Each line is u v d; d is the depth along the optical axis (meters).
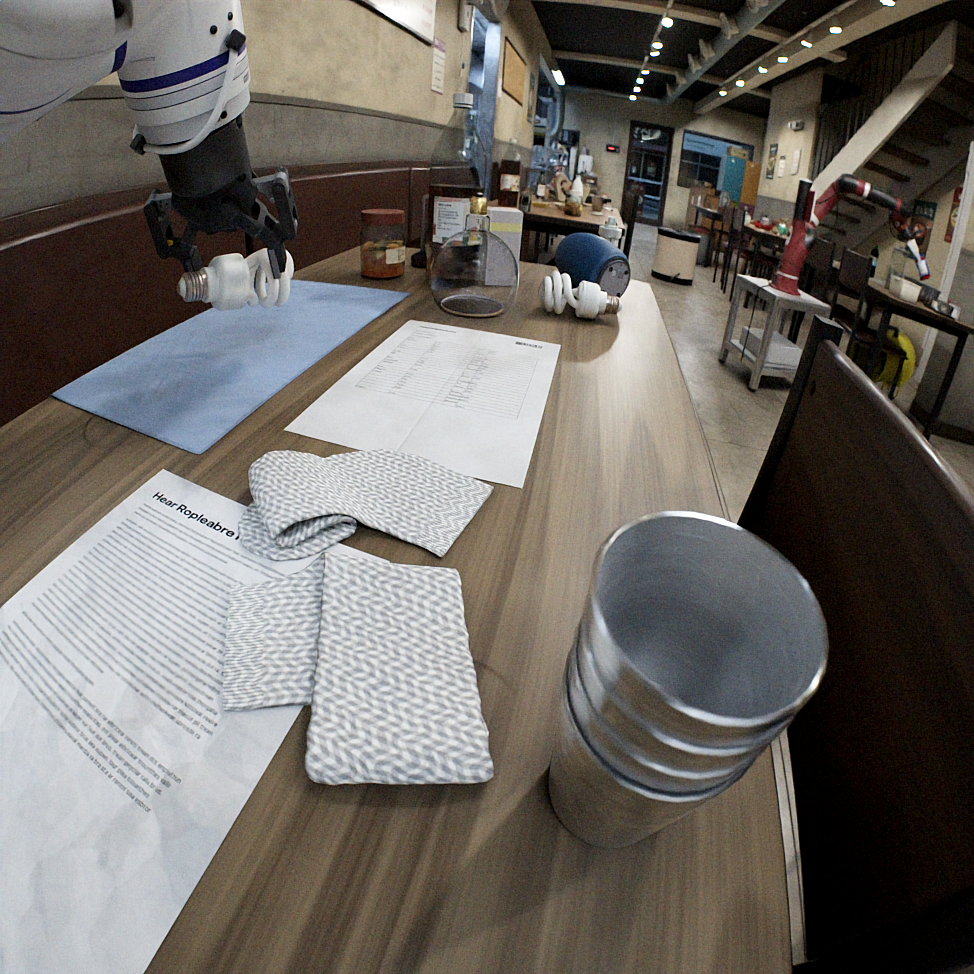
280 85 1.175
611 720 0.104
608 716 0.105
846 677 0.184
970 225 1.823
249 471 0.309
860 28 2.289
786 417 0.346
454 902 0.125
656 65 6.207
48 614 0.191
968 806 0.078
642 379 0.534
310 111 1.353
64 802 0.117
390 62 1.788
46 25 0.069
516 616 0.248
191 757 0.155
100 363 0.728
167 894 0.104
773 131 5.644
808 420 0.307
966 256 1.879
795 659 0.107
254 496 0.289
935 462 0.156
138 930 0.089
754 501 0.380
